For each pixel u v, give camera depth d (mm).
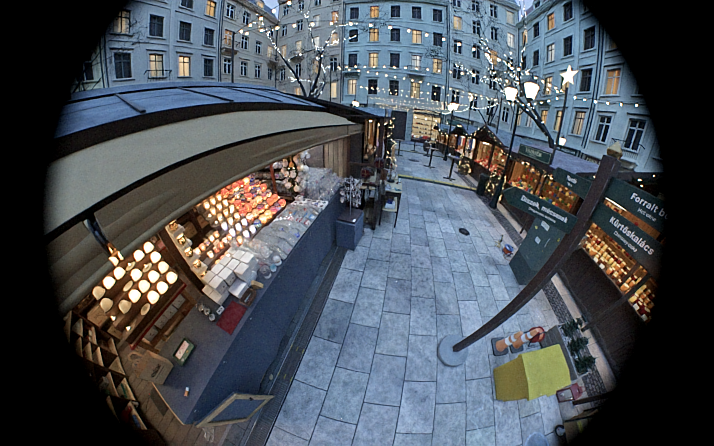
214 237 1468
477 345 1351
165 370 350
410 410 863
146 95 479
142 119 337
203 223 2572
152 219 231
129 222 163
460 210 4385
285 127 928
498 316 867
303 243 1866
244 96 1278
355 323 1819
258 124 855
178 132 487
